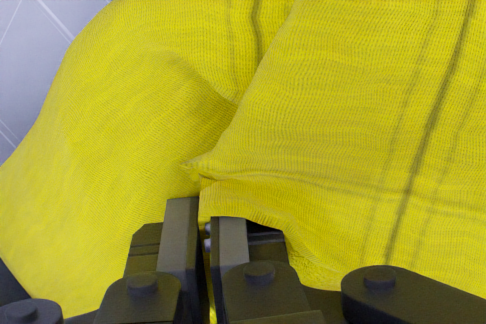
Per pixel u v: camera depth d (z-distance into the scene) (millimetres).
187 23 140
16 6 201
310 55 130
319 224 160
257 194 159
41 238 187
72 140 161
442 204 150
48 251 186
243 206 149
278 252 143
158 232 157
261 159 148
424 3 124
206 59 141
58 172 171
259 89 138
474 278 159
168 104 154
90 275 177
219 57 141
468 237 154
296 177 153
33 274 197
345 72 130
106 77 153
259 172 154
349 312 117
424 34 127
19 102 215
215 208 149
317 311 103
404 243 157
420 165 143
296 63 132
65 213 174
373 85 132
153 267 142
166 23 140
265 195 159
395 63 129
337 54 129
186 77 151
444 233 155
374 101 134
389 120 137
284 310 113
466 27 126
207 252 143
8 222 198
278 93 135
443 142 139
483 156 141
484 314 107
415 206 151
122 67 150
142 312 116
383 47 128
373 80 131
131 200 165
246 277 122
